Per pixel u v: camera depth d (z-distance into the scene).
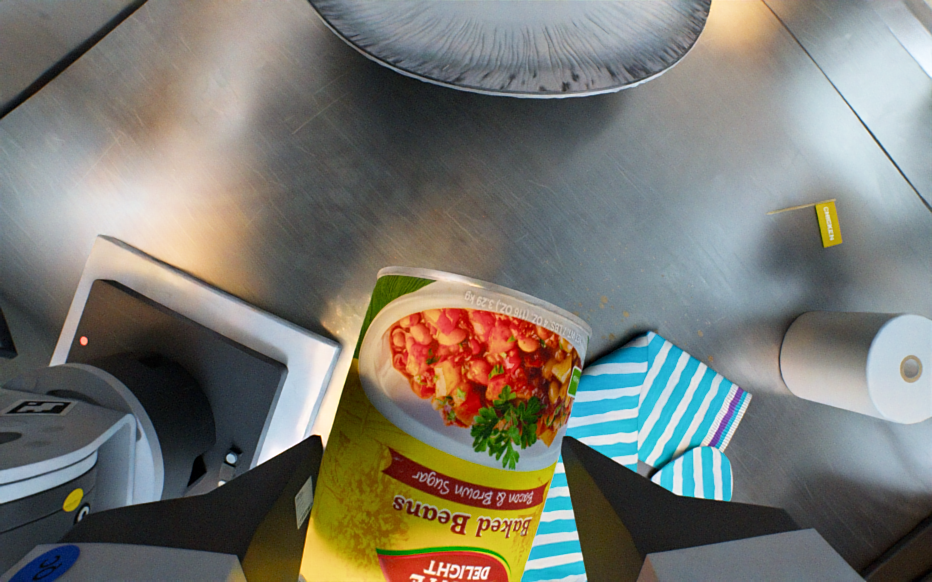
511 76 0.219
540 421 0.125
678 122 0.302
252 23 0.277
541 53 0.235
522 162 0.292
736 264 0.304
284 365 0.261
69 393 0.177
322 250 0.280
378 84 0.285
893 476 0.315
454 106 0.289
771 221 0.308
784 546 0.071
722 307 0.302
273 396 0.248
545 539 0.283
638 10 0.245
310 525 0.126
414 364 0.121
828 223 0.312
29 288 0.260
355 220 0.282
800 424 0.307
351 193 0.282
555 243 0.293
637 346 0.281
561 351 0.129
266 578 0.079
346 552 0.112
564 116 0.295
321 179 0.280
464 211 0.288
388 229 0.284
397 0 0.236
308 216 0.279
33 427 0.135
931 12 0.258
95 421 0.152
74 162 0.265
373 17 0.225
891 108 0.295
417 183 0.286
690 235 0.301
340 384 0.279
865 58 0.285
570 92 0.207
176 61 0.272
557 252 0.293
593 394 0.278
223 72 0.275
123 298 0.240
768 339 0.306
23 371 0.259
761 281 0.306
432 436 0.115
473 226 0.288
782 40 0.313
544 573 0.277
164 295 0.257
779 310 0.307
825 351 0.261
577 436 0.284
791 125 0.312
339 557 0.112
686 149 0.302
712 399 0.298
